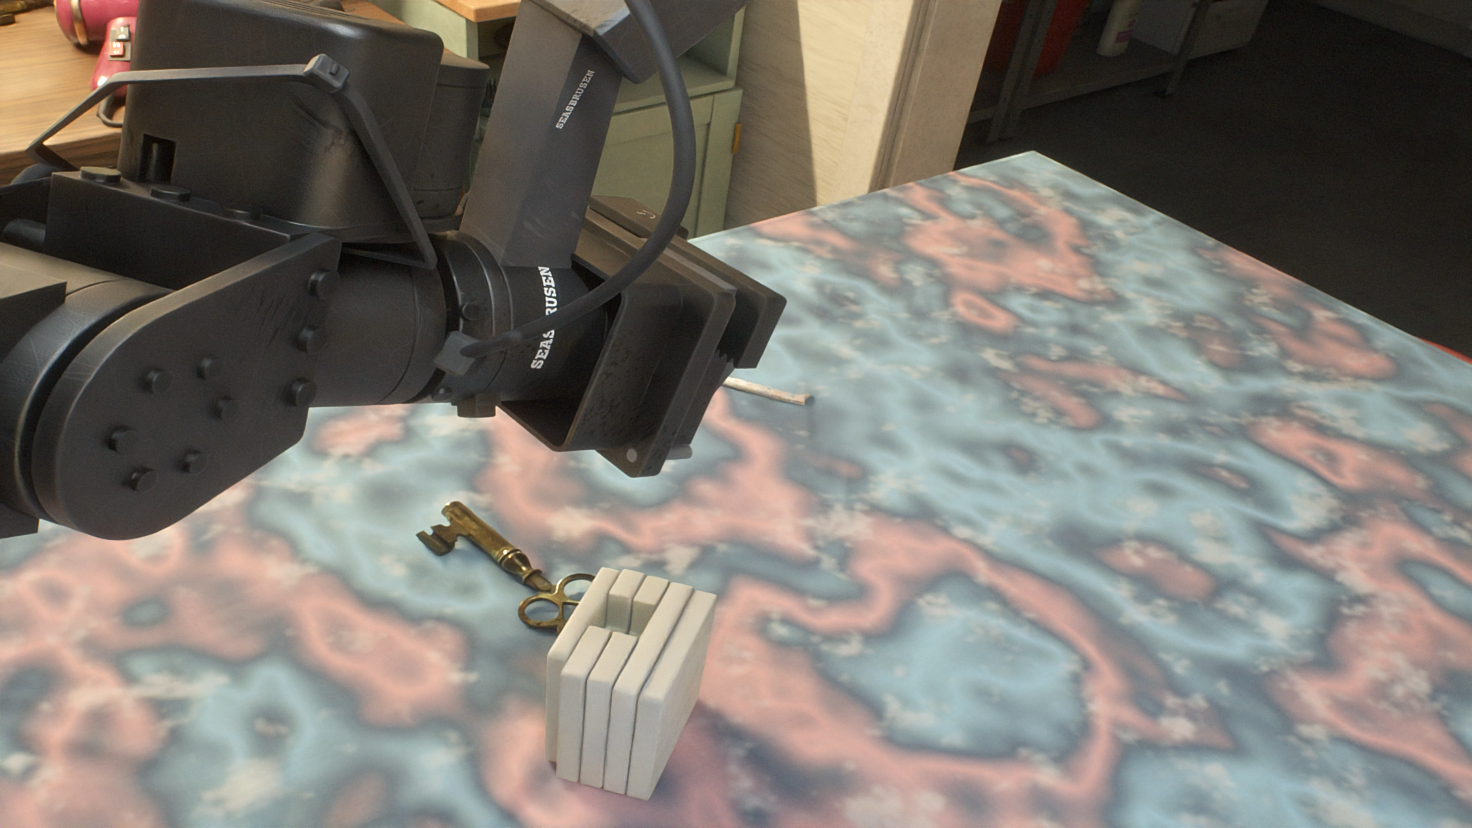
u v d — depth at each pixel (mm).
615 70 326
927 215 1099
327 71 263
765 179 2026
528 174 338
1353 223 2911
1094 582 760
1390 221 2935
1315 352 980
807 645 702
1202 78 3518
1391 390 948
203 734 623
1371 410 926
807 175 1949
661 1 310
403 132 297
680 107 275
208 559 714
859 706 672
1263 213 2912
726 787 625
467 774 618
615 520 767
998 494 816
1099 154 3082
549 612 705
